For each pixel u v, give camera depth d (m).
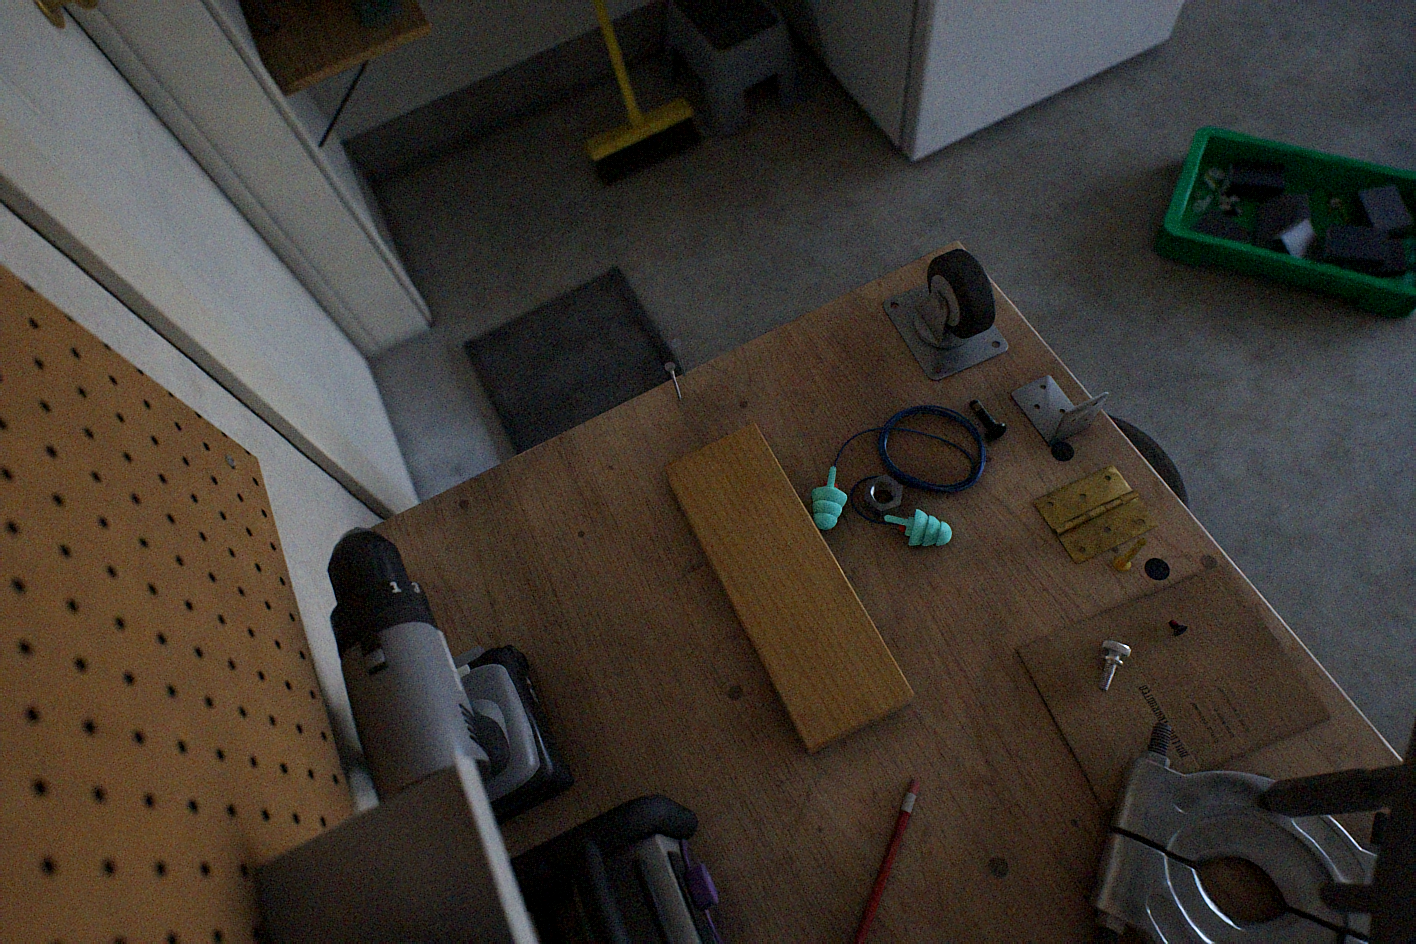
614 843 0.509
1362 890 0.442
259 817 0.385
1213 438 1.669
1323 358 1.711
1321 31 2.073
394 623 0.522
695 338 1.926
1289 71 2.033
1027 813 0.627
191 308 0.626
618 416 0.817
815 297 1.931
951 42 1.748
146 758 0.332
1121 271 1.857
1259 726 0.628
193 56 1.329
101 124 1.125
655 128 2.081
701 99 2.246
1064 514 0.717
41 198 0.489
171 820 0.329
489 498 0.797
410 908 0.348
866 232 1.991
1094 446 0.742
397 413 1.933
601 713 0.698
